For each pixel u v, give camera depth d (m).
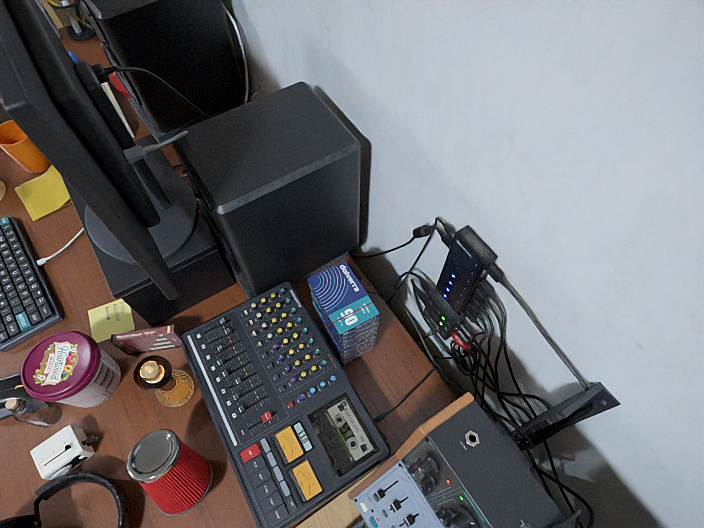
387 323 0.856
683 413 0.424
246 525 0.690
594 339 0.479
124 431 0.759
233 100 1.110
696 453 0.435
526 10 0.358
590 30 0.322
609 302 0.434
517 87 0.403
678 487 0.482
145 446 0.631
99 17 0.817
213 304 0.877
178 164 1.052
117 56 0.895
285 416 0.698
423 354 0.826
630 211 0.365
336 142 0.654
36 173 1.044
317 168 0.639
